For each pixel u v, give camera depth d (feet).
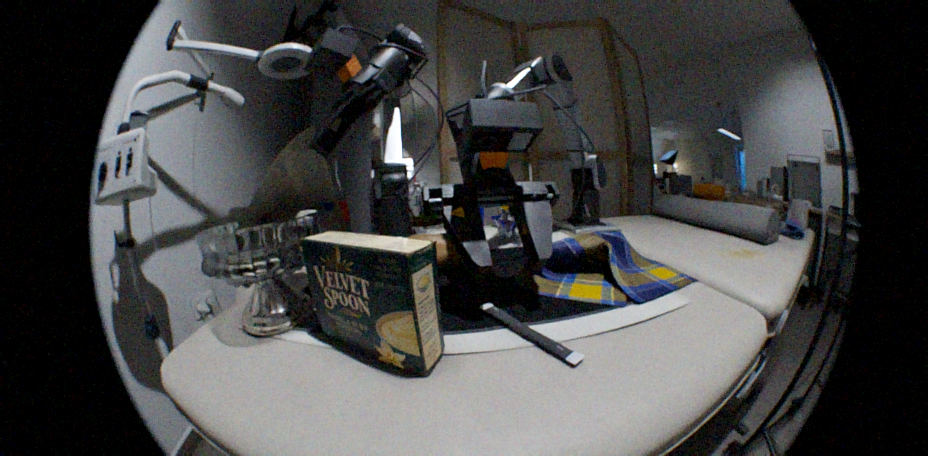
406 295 0.425
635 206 3.306
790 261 0.505
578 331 0.587
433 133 19.552
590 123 3.118
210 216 2.080
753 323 0.346
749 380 0.299
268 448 0.182
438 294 0.522
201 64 1.046
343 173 5.927
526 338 0.588
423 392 0.415
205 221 1.966
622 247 1.025
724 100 7.734
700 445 0.930
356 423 0.308
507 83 1.200
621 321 0.593
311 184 0.846
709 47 4.184
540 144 3.459
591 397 0.358
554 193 0.865
